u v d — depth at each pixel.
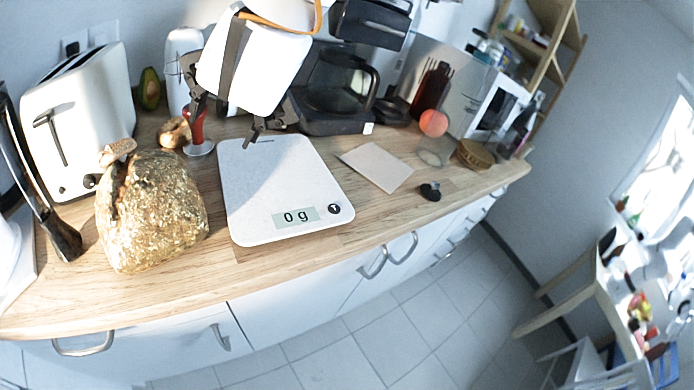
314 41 0.475
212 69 0.186
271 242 0.279
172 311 0.197
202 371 0.698
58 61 0.179
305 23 0.156
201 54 0.185
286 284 0.396
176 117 0.362
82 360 0.196
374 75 0.407
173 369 0.486
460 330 1.164
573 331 1.173
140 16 0.281
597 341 0.917
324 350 0.944
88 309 0.129
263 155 0.364
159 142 0.326
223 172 0.313
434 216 0.425
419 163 0.519
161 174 0.201
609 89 0.773
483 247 1.738
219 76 0.193
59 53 0.169
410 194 0.425
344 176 0.410
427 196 0.427
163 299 0.184
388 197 0.402
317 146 0.454
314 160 0.389
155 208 0.182
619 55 0.603
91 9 0.172
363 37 0.348
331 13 0.354
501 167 0.685
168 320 0.277
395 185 0.428
